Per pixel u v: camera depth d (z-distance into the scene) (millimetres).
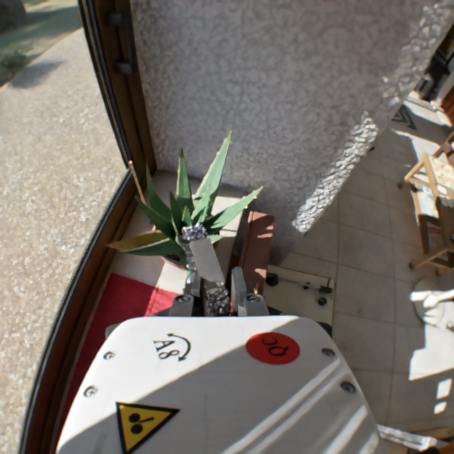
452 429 824
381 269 1572
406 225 1787
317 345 86
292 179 540
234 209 396
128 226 534
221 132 473
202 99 412
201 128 474
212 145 510
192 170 597
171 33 310
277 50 306
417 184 1788
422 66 249
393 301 1465
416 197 1728
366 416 53
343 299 1446
